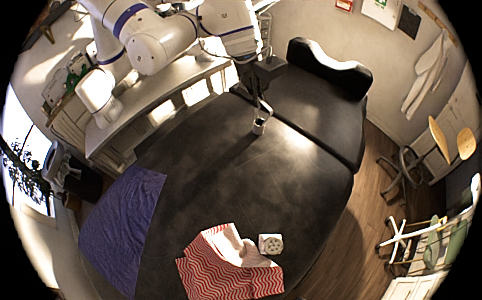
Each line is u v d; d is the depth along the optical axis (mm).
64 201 675
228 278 272
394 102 1076
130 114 615
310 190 402
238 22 247
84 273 388
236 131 518
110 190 400
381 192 966
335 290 593
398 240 600
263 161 454
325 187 407
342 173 433
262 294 248
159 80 763
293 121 557
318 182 415
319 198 390
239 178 426
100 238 285
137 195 389
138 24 171
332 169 440
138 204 372
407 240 614
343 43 1154
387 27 616
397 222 781
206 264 293
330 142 502
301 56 712
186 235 335
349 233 840
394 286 337
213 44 782
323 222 355
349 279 620
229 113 568
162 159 464
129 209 360
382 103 1222
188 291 242
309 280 685
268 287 262
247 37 274
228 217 366
